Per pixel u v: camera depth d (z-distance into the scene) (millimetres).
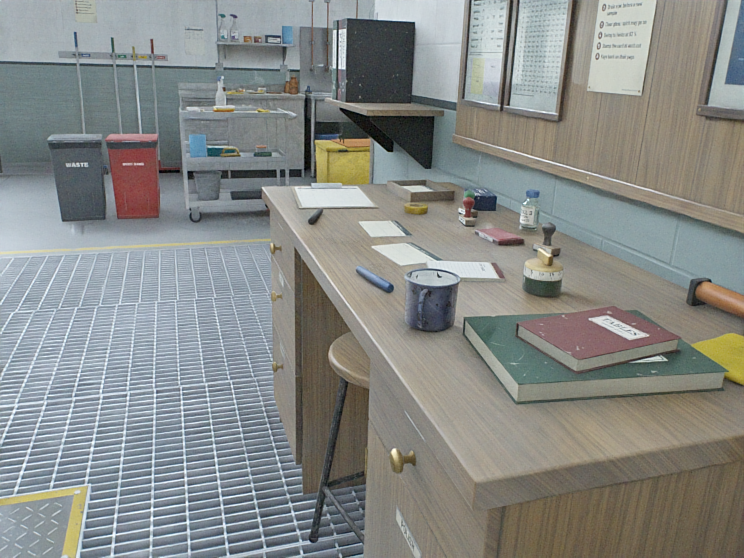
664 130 1286
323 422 1918
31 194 5919
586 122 1525
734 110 1110
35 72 6602
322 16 7266
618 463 711
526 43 1748
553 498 712
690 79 1214
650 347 881
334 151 5702
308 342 1820
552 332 899
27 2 6392
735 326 1080
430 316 1001
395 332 1010
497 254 1442
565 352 841
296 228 1603
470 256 1420
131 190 5095
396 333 1006
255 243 4615
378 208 1848
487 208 1859
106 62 6766
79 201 5007
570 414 789
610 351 845
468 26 2062
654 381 840
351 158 5311
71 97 6771
